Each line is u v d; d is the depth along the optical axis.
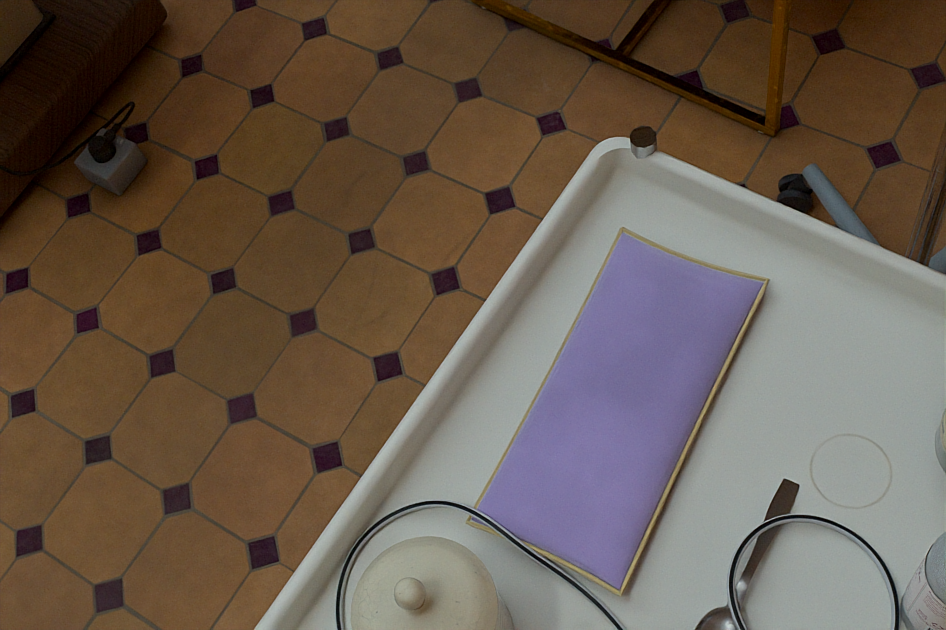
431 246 1.717
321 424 1.619
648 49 1.809
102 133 1.856
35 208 1.878
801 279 0.750
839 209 1.517
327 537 0.699
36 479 1.658
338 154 1.821
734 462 0.704
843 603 0.657
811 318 0.737
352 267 1.725
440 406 0.739
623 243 0.767
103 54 1.890
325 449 1.601
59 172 1.903
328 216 1.772
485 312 0.748
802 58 1.752
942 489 0.676
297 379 1.657
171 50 1.980
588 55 1.825
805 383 0.718
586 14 1.861
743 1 1.818
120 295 1.774
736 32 1.794
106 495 1.627
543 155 1.754
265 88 1.906
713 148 1.709
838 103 1.706
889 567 0.662
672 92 1.765
